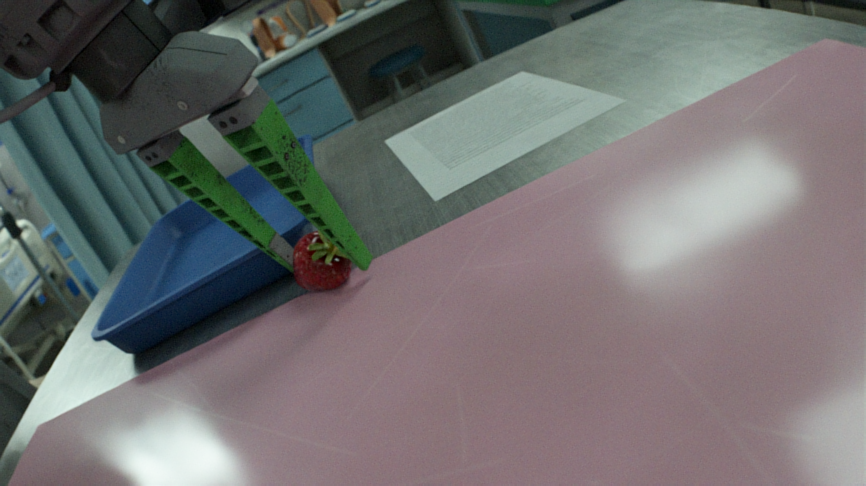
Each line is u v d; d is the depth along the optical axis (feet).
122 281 1.640
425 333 0.929
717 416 0.544
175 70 0.794
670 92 1.314
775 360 0.558
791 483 0.431
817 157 0.808
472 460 0.661
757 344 0.591
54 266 11.040
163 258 1.962
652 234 0.869
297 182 0.967
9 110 0.736
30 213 11.491
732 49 1.376
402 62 9.859
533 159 1.334
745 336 0.611
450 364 0.835
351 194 1.692
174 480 0.867
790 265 0.660
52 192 4.415
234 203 1.141
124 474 0.941
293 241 1.337
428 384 0.818
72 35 0.709
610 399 0.642
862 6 6.617
